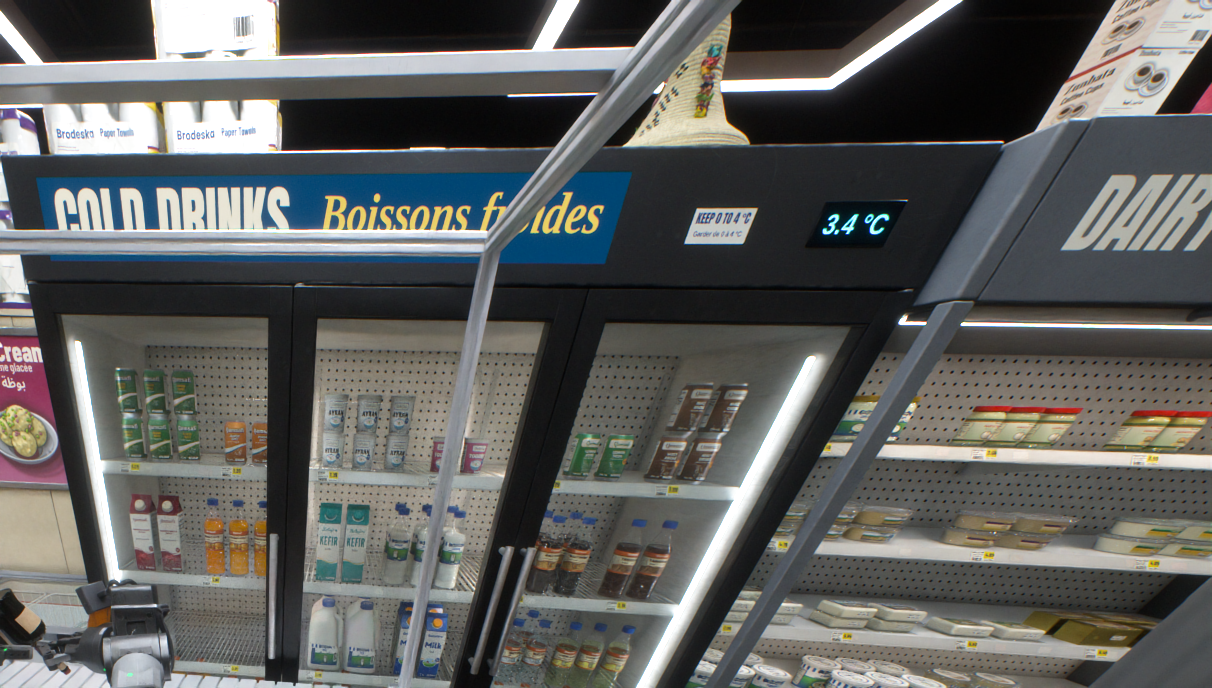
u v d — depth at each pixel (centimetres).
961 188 81.4
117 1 322.4
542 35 231.0
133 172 91.9
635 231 88.6
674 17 37.2
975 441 118.6
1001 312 85.4
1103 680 119.1
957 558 126.5
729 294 91.7
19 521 205.0
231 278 98.9
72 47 292.4
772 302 91.6
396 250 84.3
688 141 129.0
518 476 112.5
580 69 44.9
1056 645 134.7
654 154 83.2
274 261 96.5
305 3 313.9
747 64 252.5
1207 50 285.3
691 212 86.5
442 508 106.6
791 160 81.8
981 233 80.9
